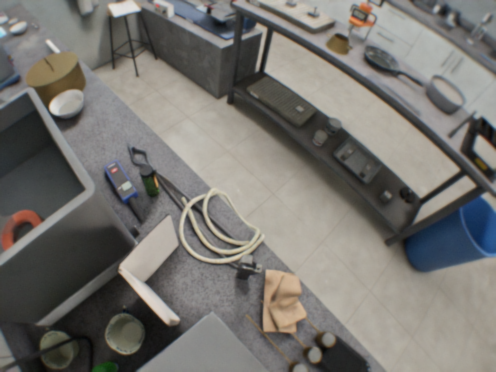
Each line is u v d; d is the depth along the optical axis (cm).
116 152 70.3
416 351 118.7
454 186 173.0
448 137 84.2
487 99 132.3
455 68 139.3
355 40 114.0
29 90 38.8
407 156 185.2
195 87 212.7
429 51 151.2
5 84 84.2
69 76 74.1
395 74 101.8
